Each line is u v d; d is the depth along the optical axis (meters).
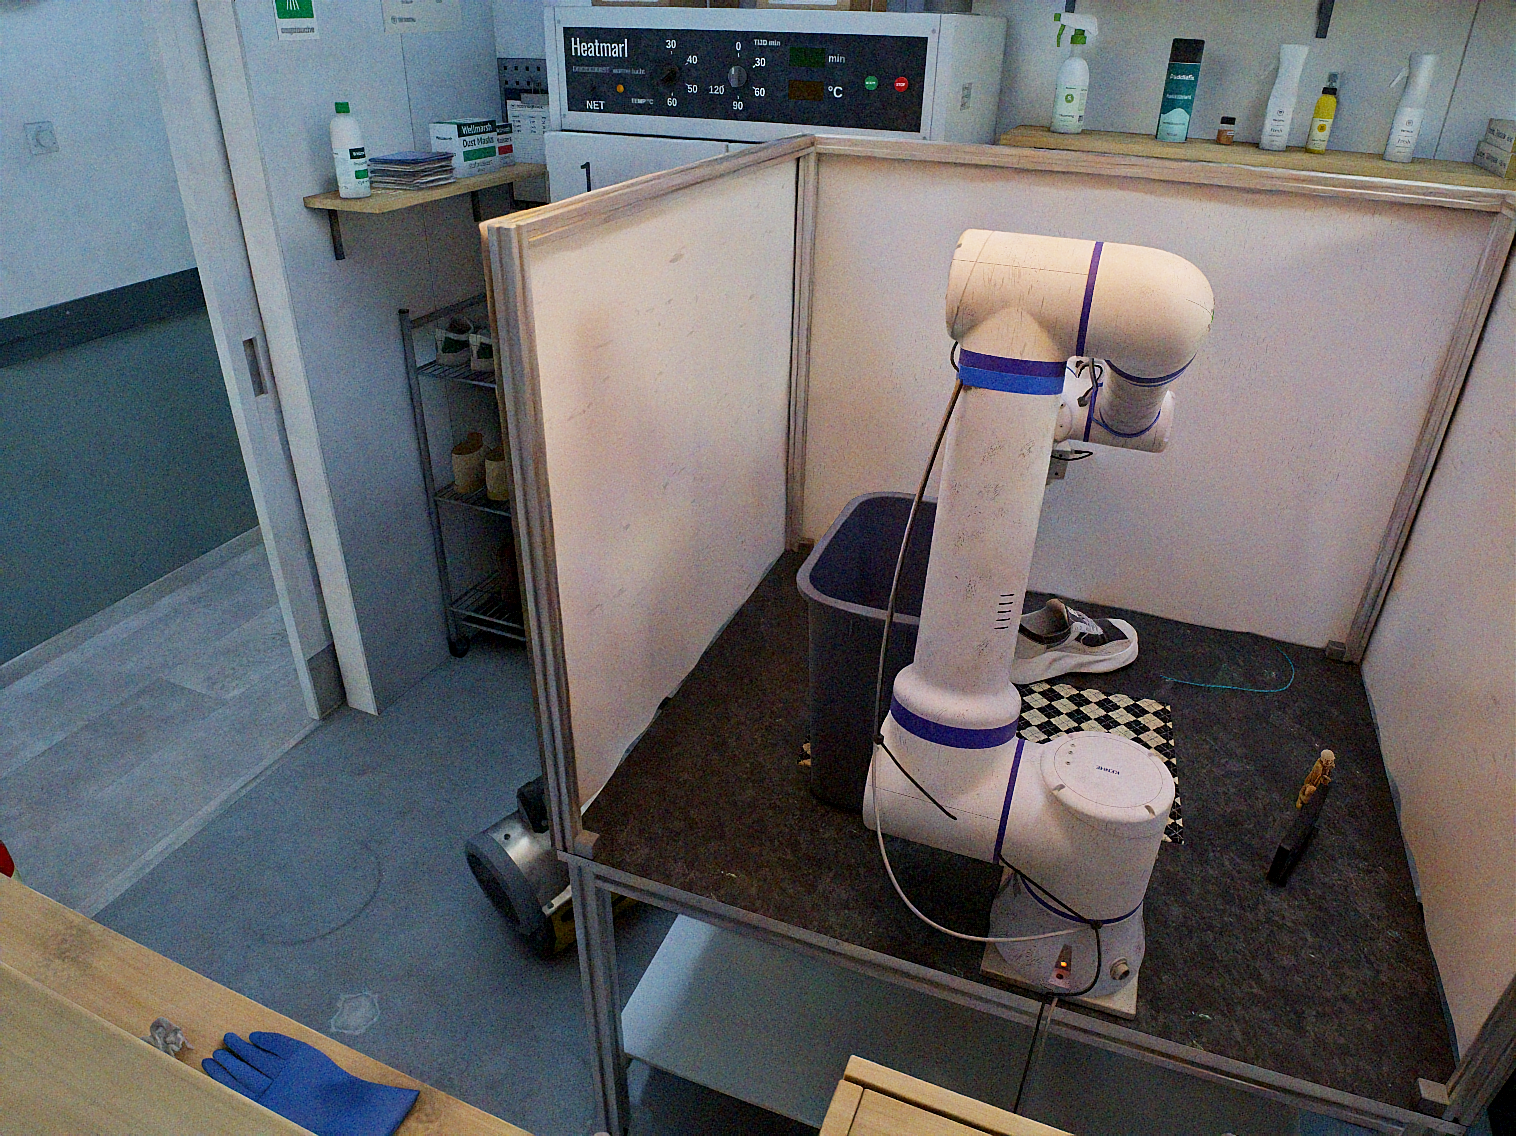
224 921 2.214
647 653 1.624
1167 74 2.059
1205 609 1.976
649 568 1.575
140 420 3.209
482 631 3.284
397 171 2.343
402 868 2.373
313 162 2.259
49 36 2.679
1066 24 2.092
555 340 1.178
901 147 1.760
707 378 1.647
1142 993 1.232
